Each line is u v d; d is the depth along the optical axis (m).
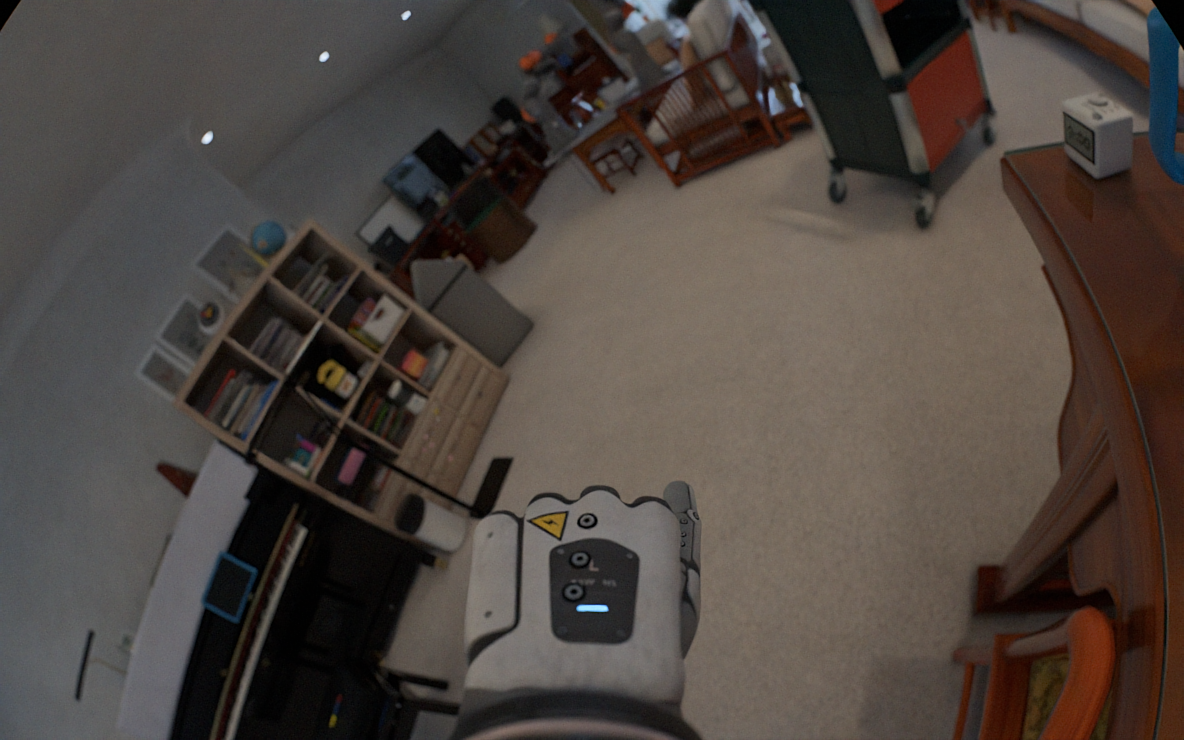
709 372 1.510
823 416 1.111
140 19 0.552
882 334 1.097
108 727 0.799
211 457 1.328
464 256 4.523
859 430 1.010
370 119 3.960
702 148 2.318
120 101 0.777
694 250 2.017
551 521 0.145
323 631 1.600
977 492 0.706
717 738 0.795
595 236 2.958
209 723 1.031
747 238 1.789
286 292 1.623
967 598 0.612
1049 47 0.872
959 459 0.775
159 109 1.074
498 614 0.112
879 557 0.807
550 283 2.988
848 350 1.158
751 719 0.778
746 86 1.801
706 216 2.127
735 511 1.144
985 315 0.866
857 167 1.288
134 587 1.165
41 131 0.446
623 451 1.580
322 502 1.500
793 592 0.905
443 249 4.512
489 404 2.422
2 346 0.689
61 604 0.824
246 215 1.747
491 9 4.023
